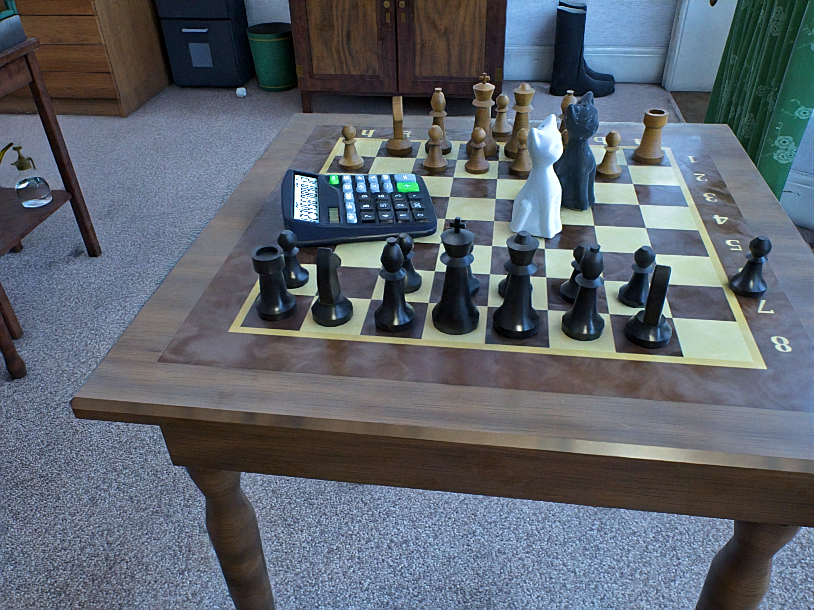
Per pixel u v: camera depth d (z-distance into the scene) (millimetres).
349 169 799
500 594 1118
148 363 520
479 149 772
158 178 2478
